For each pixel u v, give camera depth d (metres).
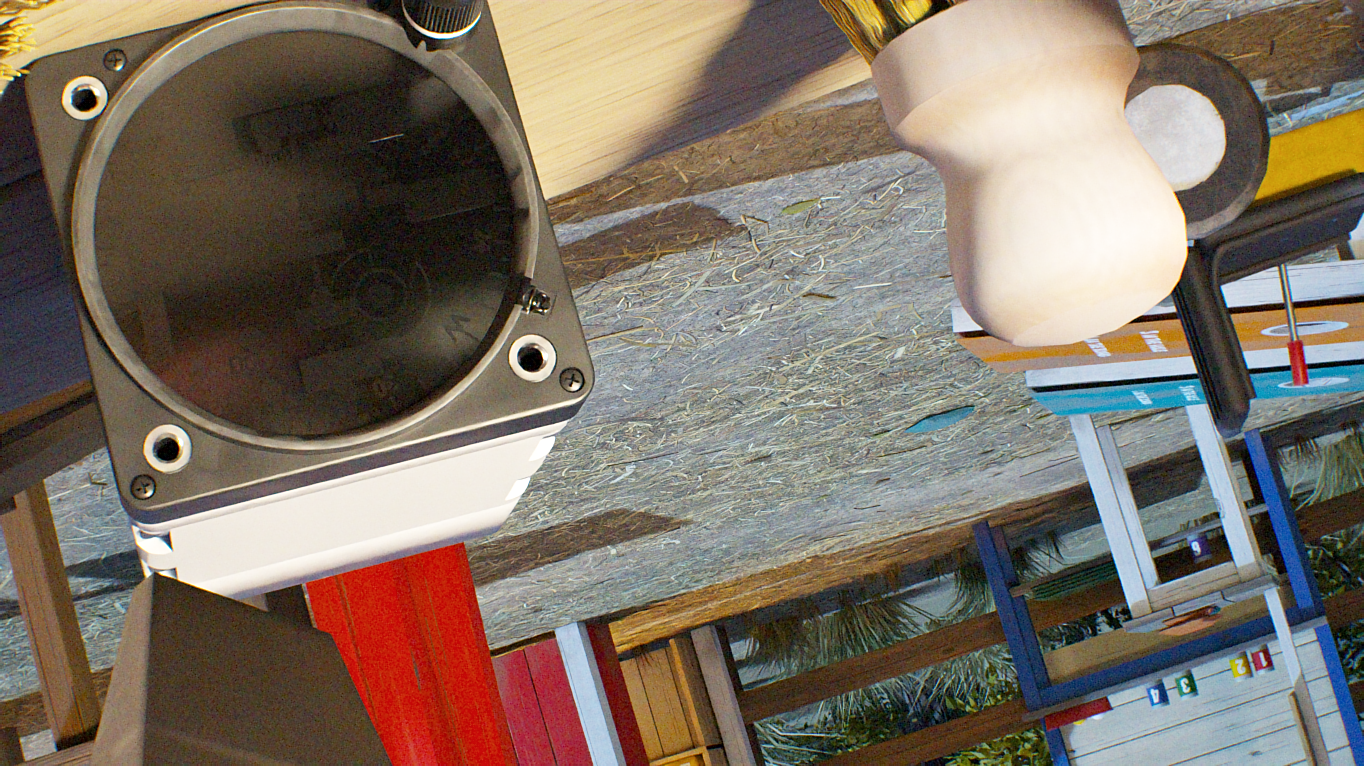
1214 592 6.427
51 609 3.304
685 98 0.517
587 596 7.586
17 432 3.178
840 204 3.553
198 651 0.096
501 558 6.173
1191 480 10.111
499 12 0.433
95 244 0.381
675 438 5.151
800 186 3.382
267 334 0.383
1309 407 8.619
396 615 2.735
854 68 0.531
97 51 0.387
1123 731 9.262
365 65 0.396
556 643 8.260
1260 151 3.105
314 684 0.100
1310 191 3.224
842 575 9.489
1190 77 3.136
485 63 0.399
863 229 3.755
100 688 6.409
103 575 4.750
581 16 0.448
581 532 6.134
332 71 0.395
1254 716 9.113
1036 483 8.277
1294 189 3.325
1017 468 7.646
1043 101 0.414
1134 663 8.808
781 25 0.487
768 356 4.553
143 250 0.382
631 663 9.997
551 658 8.260
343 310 0.386
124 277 0.380
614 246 3.407
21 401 0.596
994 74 0.411
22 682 5.881
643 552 6.907
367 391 0.384
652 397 4.614
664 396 4.640
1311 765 6.404
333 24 0.395
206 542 0.418
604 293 3.668
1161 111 3.142
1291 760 9.050
